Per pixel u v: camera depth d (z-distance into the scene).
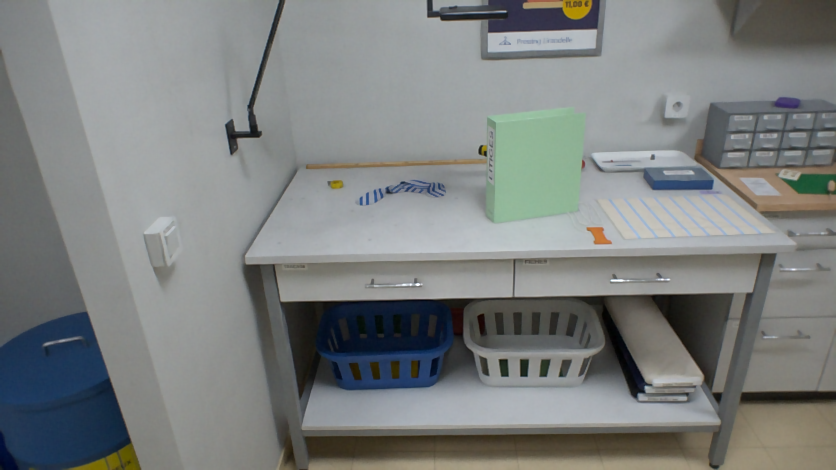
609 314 2.422
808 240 1.983
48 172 1.036
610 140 2.367
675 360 2.083
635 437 2.223
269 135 2.075
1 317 1.905
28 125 0.999
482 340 2.374
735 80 2.252
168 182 1.303
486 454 2.178
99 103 1.045
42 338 1.613
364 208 1.993
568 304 2.322
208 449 1.484
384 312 2.363
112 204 1.079
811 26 2.160
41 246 1.787
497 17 1.466
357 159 2.428
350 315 2.365
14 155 1.661
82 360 1.517
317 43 2.232
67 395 1.396
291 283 1.781
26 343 1.594
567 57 2.231
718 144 2.196
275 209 2.015
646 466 2.099
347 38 2.221
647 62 2.231
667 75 2.250
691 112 2.310
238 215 1.743
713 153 2.238
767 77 2.244
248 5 1.877
